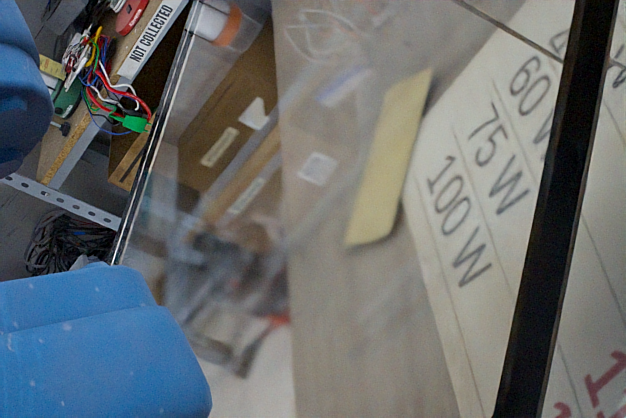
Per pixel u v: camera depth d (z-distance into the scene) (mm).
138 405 70
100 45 2484
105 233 3004
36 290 70
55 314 70
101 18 2727
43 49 2867
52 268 3328
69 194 3160
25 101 81
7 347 65
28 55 82
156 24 2368
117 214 3213
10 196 3155
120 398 70
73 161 2578
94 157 2995
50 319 69
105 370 69
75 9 2656
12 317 68
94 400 68
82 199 3173
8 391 64
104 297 73
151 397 71
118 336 71
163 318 76
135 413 70
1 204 3171
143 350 72
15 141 85
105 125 3021
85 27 2732
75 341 69
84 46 2474
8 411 64
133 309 74
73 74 2465
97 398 68
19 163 87
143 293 77
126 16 2443
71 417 66
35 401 65
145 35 2383
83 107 2542
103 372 69
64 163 2581
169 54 2829
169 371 73
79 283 73
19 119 81
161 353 73
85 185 3143
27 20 2813
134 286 76
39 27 2827
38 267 2976
